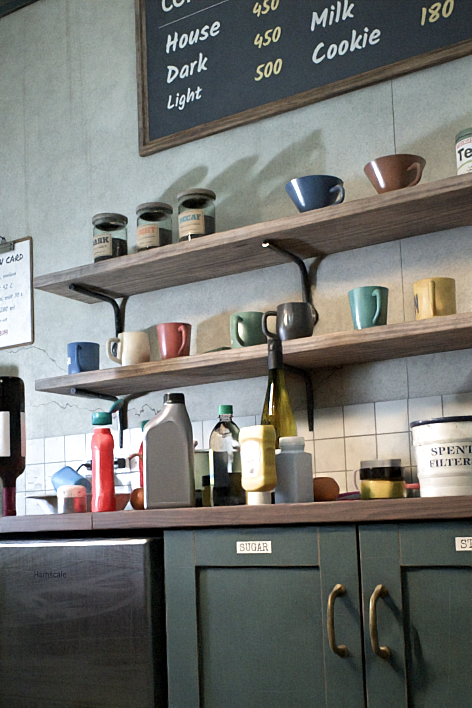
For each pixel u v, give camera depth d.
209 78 2.216
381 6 1.974
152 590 1.697
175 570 1.665
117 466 2.240
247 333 1.939
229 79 2.184
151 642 1.684
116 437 2.317
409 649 1.422
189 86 2.249
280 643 1.547
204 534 1.634
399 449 1.898
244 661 1.584
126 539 1.727
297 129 2.083
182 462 1.740
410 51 1.931
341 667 1.474
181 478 1.737
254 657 1.573
